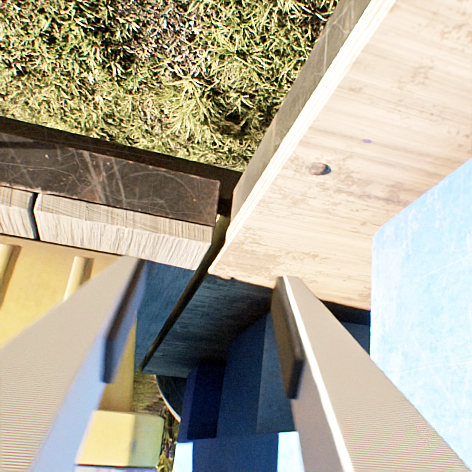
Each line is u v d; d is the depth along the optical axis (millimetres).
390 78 238
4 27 960
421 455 58
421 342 270
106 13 918
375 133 278
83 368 65
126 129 1254
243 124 1207
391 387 71
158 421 406
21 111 1215
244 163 1367
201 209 453
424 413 254
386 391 70
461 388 231
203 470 707
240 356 644
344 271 480
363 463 55
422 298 278
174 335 790
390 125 271
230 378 669
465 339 236
